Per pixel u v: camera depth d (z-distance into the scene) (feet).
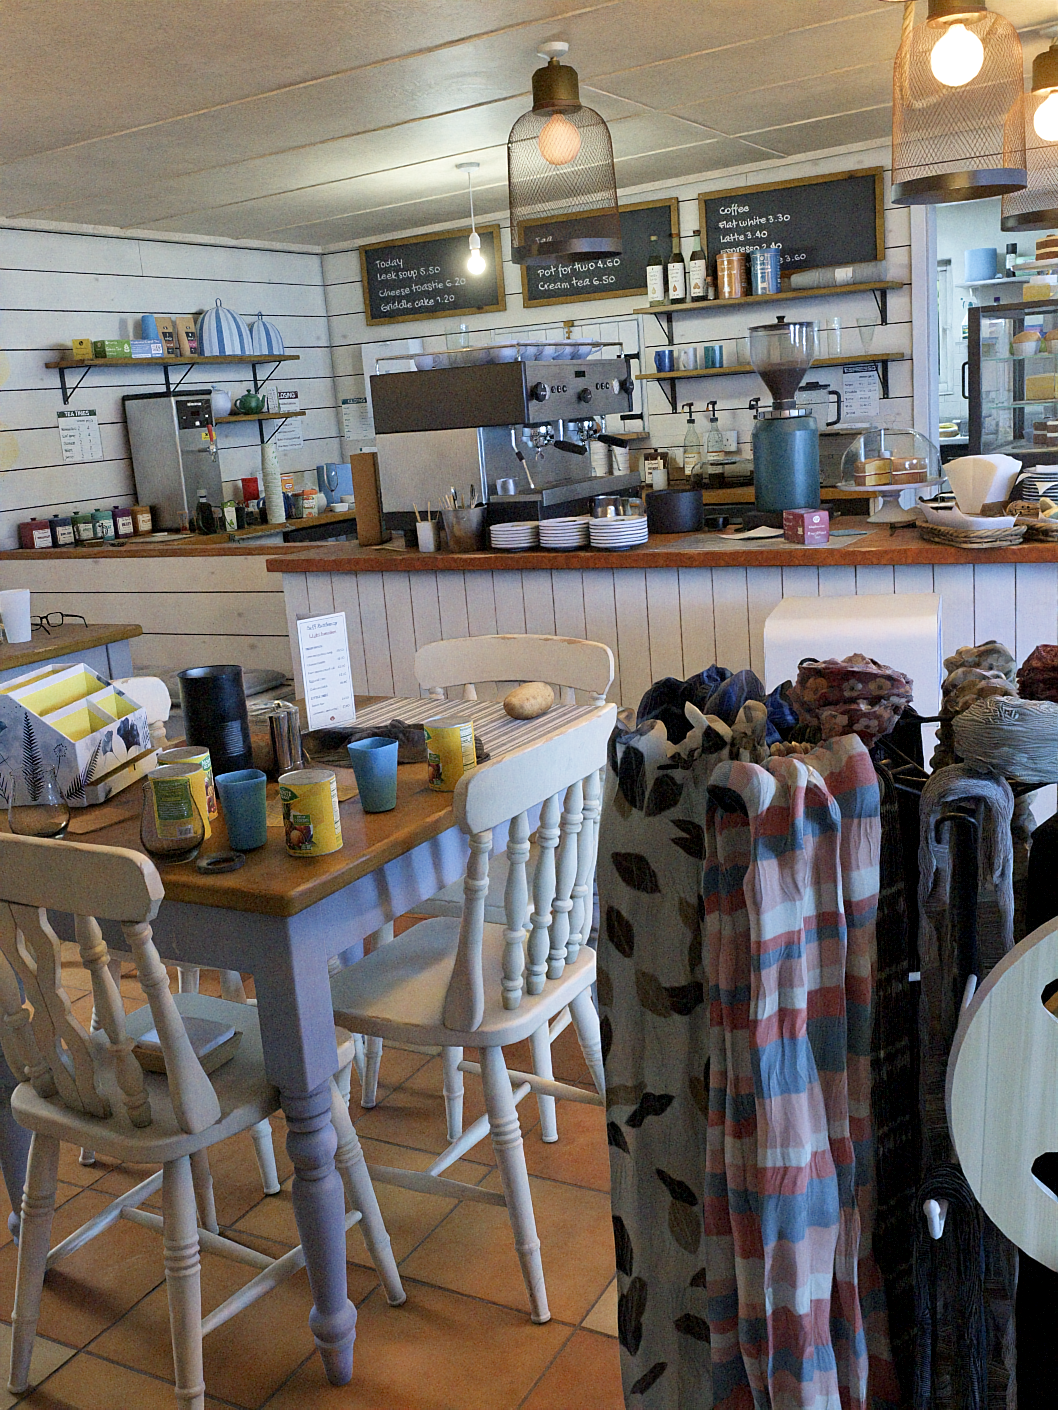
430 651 9.439
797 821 3.251
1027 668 4.077
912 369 18.906
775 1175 3.407
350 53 11.598
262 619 15.512
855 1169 3.635
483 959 7.404
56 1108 6.142
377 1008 6.903
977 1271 3.449
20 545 17.798
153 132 13.661
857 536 11.726
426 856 6.757
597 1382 6.298
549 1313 6.747
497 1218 7.620
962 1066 3.215
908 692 3.603
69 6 9.676
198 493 18.201
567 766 6.597
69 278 18.351
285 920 5.819
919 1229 3.471
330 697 8.516
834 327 18.889
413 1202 7.838
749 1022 3.338
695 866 3.938
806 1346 3.489
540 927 6.788
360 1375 6.468
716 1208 3.745
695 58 12.916
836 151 18.647
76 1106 6.100
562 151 11.787
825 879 3.393
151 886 5.374
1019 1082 3.215
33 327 17.858
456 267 21.821
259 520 20.107
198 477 19.240
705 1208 3.755
